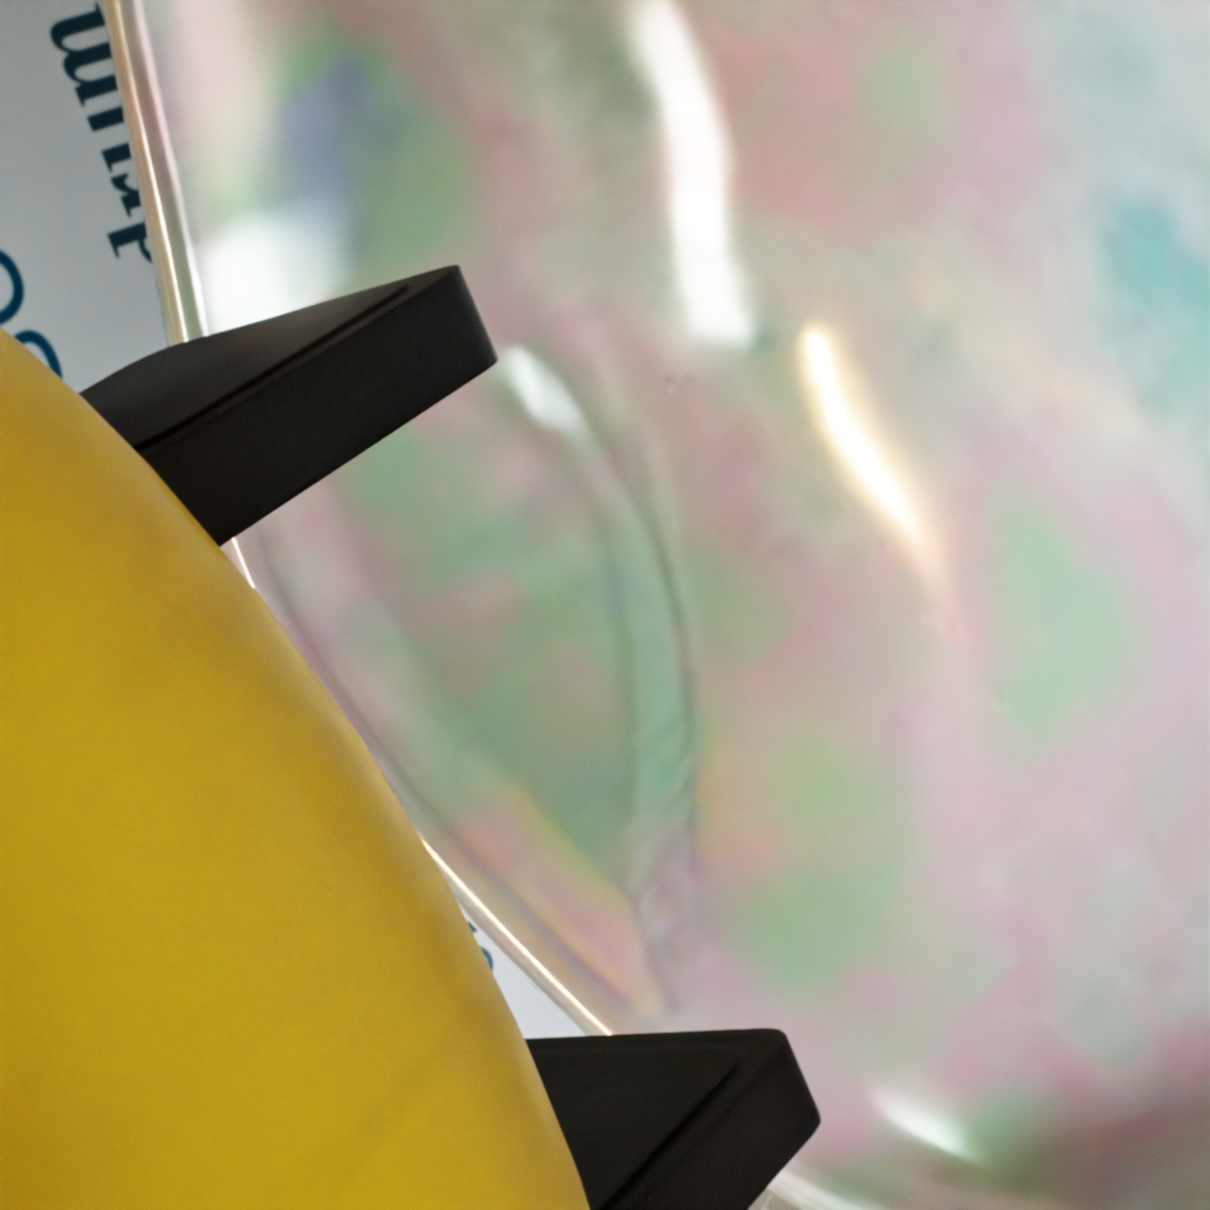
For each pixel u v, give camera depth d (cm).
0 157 21.1
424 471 18.2
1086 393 17.1
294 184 17.2
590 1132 12.2
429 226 17.8
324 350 10.8
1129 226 16.3
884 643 18.3
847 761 18.3
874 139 17.3
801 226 17.9
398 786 18.0
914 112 17.0
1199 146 15.6
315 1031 8.3
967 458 17.9
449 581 18.3
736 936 18.0
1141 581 17.2
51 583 8.3
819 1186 16.9
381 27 17.1
